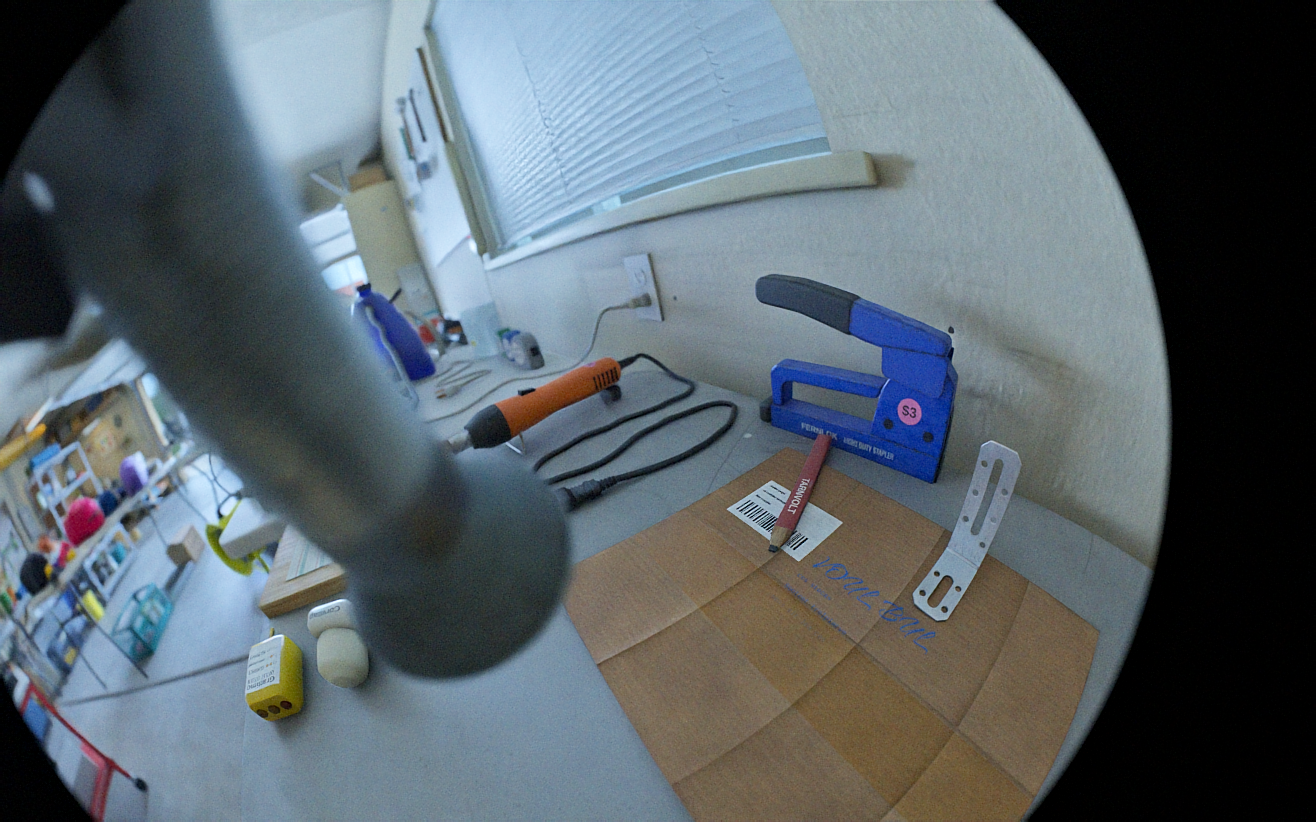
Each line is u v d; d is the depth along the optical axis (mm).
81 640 909
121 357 2655
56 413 2493
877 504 211
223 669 984
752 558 220
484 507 67
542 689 183
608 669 182
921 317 232
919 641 116
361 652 203
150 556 2210
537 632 63
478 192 1172
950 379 168
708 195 376
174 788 357
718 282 463
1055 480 120
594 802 115
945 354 166
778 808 83
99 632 1108
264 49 800
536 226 930
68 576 572
